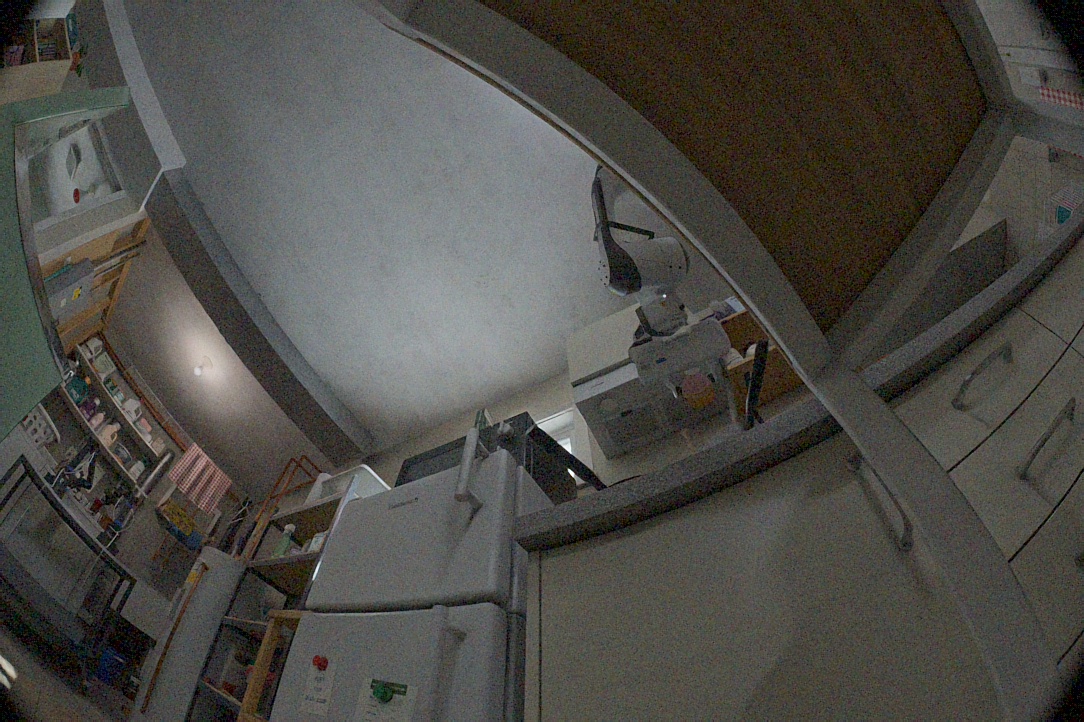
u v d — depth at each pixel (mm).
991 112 86
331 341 1918
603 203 676
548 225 1604
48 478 619
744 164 168
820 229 183
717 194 155
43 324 297
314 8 947
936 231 147
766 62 132
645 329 747
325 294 1766
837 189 167
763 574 316
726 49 132
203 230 1403
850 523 293
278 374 1832
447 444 1065
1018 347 226
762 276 176
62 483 742
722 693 238
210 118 1159
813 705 177
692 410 1234
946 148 128
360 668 418
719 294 1760
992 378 247
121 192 1049
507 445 924
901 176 152
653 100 154
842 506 314
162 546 1775
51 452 1038
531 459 889
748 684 232
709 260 197
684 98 151
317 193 1478
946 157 132
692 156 169
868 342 195
